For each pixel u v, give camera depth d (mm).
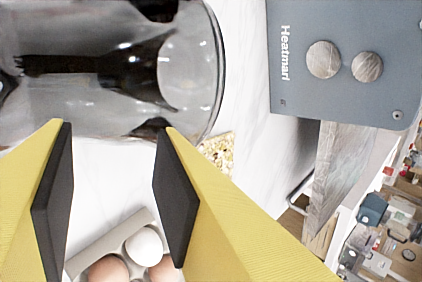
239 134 379
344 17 245
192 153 55
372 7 220
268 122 425
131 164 259
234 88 330
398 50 225
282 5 288
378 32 229
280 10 294
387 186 6949
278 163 516
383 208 1561
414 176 6668
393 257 5225
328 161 406
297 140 540
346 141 432
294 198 676
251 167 443
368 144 607
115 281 247
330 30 264
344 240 1814
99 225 257
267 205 560
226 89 319
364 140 550
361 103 285
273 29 317
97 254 247
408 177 7043
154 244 275
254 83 356
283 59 333
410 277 4809
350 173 572
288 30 302
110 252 250
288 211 2593
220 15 264
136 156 260
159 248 283
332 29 261
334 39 266
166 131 64
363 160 639
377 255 5189
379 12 219
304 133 554
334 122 356
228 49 293
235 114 353
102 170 236
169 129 64
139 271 294
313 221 529
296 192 636
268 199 551
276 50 334
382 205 1577
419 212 7985
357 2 227
